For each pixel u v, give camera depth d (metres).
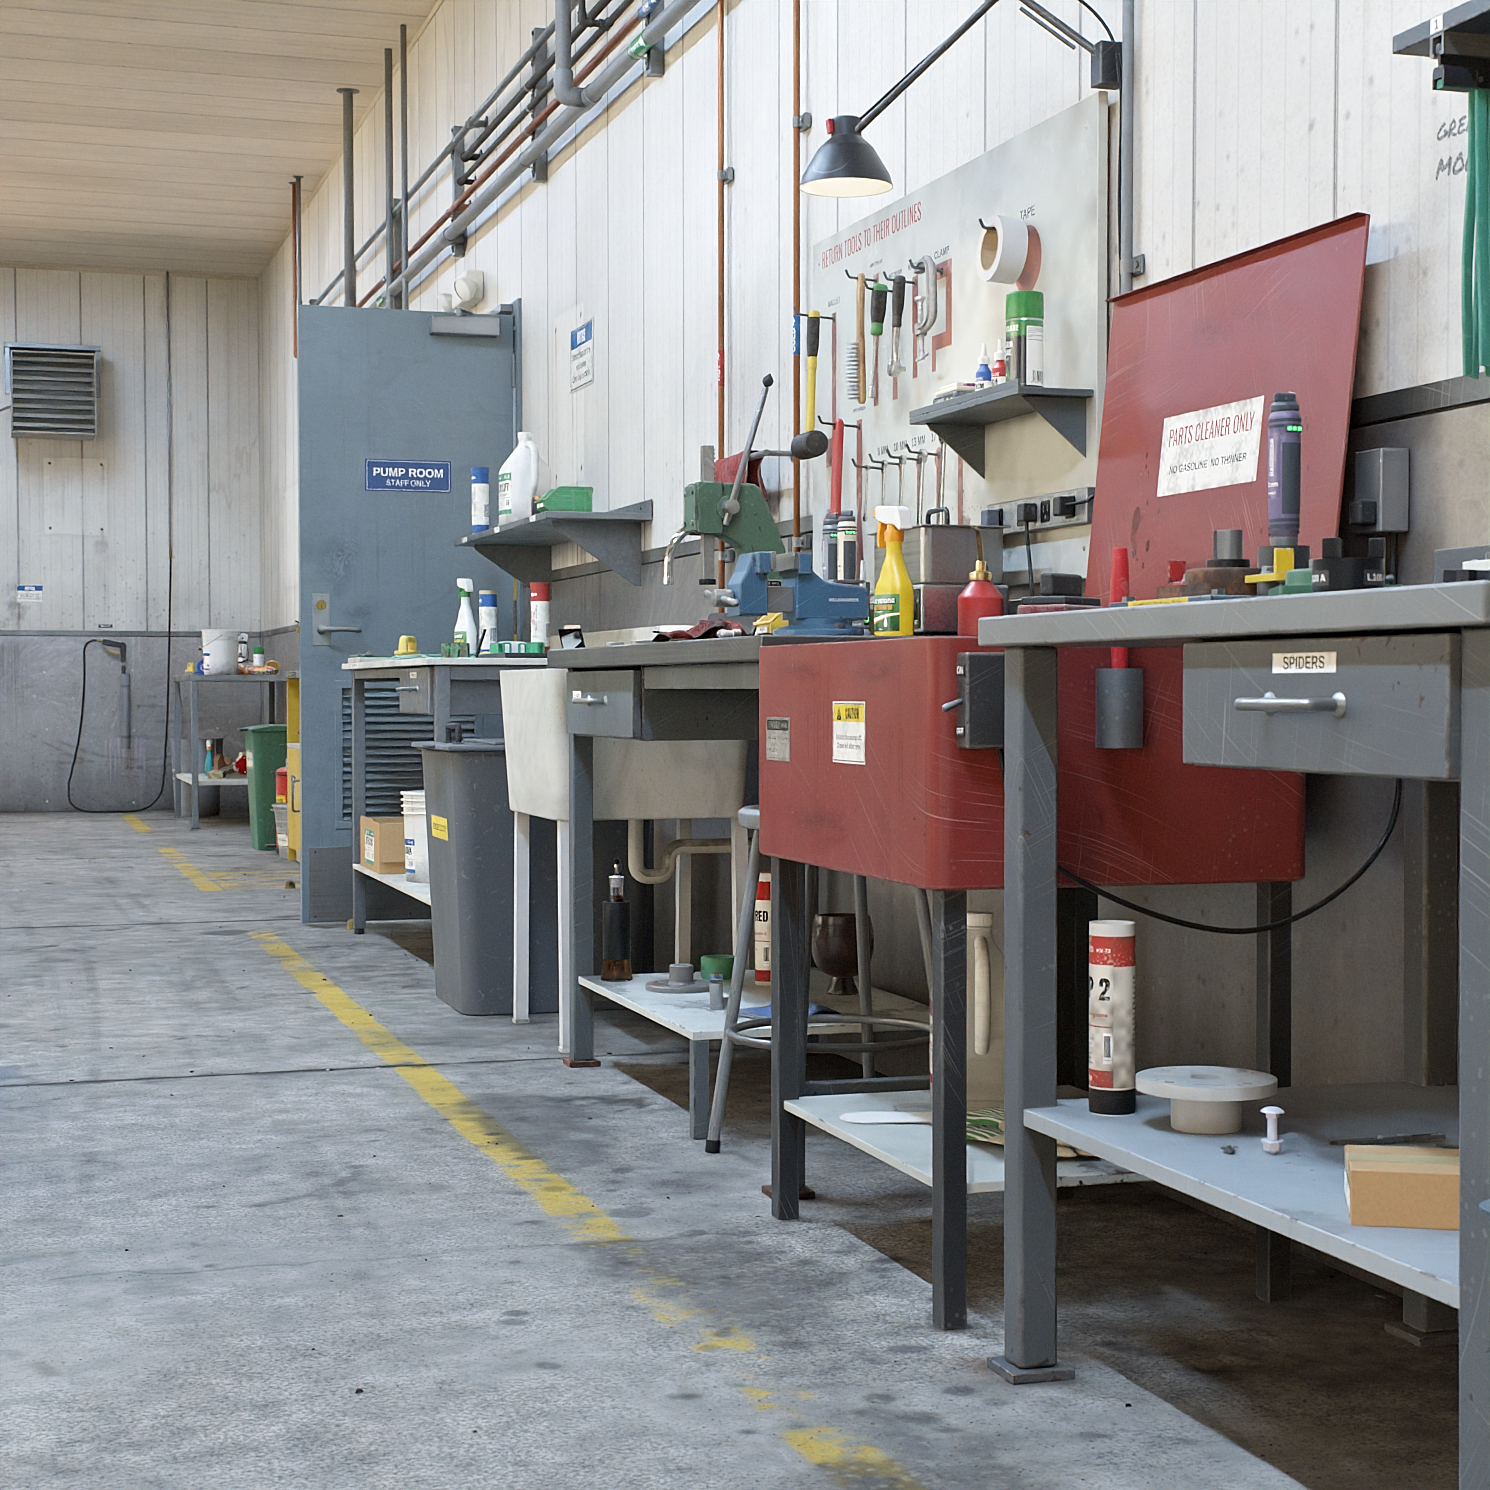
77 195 13.749
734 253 6.025
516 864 5.851
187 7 9.969
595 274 7.395
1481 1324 1.964
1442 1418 2.703
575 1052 5.197
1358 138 3.295
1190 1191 2.445
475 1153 4.233
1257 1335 3.044
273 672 14.423
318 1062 5.269
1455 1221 2.206
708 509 5.176
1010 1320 2.868
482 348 8.431
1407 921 3.032
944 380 4.626
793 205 5.478
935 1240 3.079
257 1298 3.233
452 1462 2.547
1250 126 3.573
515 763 5.748
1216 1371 2.884
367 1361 2.929
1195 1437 2.631
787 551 5.646
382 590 8.339
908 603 4.033
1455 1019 3.012
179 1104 4.742
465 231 9.345
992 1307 3.178
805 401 5.513
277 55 10.718
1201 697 2.384
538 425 8.176
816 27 5.420
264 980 6.755
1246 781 3.152
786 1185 3.698
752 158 5.878
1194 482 3.566
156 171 13.106
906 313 4.814
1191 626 2.369
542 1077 5.058
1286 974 3.199
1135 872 3.107
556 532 7.302
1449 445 3.095
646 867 6.129
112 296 16.146
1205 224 3.705
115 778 16.222
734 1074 5.093
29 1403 2.766
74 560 16.110
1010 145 4.322
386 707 8.366
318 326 8.249
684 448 6.471
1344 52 3.328
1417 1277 2.060
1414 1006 3.019
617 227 7.133
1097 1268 3.392
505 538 7.591
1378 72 3.247
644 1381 2.841
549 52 7.962
